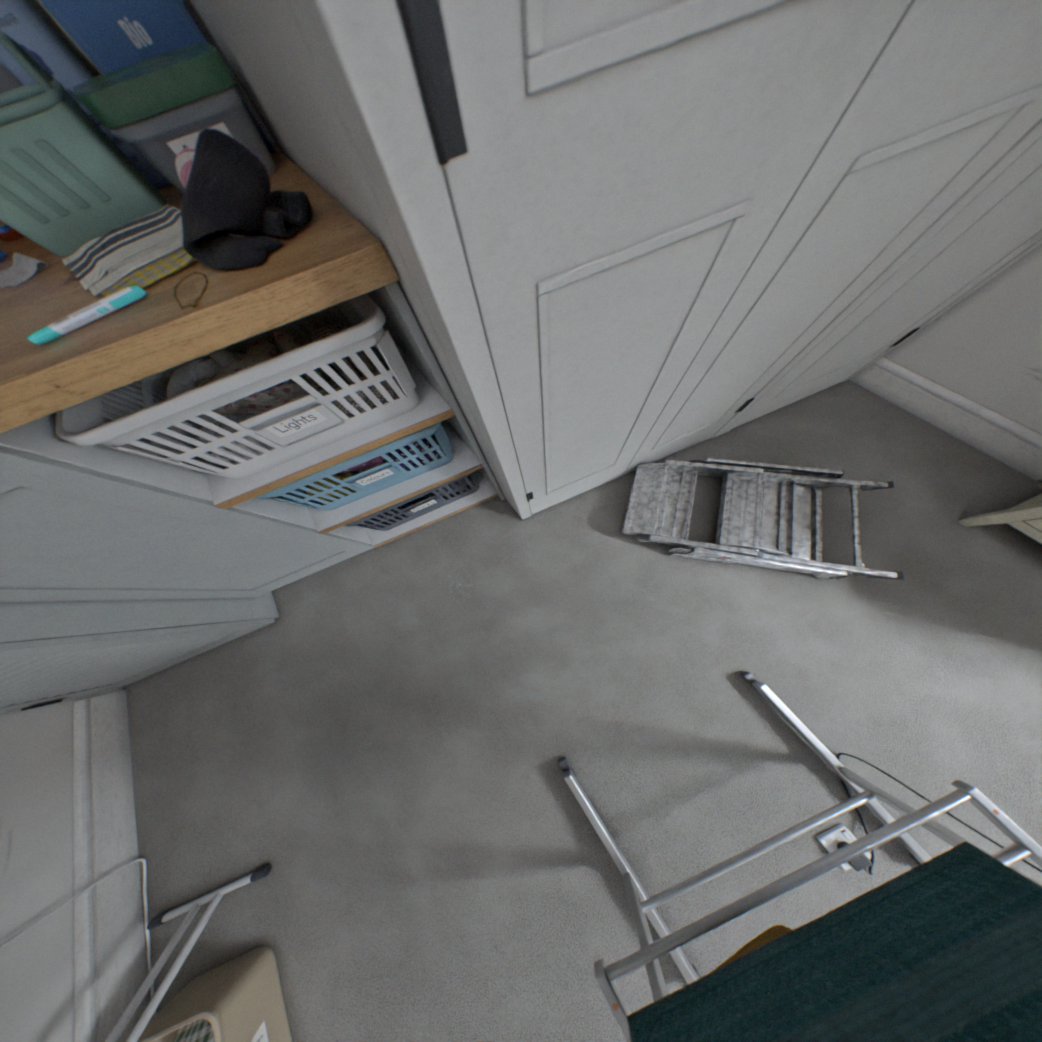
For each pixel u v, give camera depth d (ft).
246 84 1.194
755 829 2.384
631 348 1.520
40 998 2.132
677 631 2.998
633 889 2.129
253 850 2.733
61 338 0.993
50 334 0.976
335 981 2.345
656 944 1.176
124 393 1.813
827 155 1.006
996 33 0.875
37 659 2.033
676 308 1.386
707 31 0.644
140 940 2.566
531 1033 2.124
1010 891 0.899
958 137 1.152
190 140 1.162
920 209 1.441
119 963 2.428
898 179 1.221
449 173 0.683
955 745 2.429
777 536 3.032
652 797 2.535
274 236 1.092
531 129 0.672
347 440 1.914
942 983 0.802
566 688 2.925
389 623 3.390
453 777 2.760
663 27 0.609
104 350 0.945
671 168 0.854
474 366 1.208
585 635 3.089
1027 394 2.869
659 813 2.490
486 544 3.618
